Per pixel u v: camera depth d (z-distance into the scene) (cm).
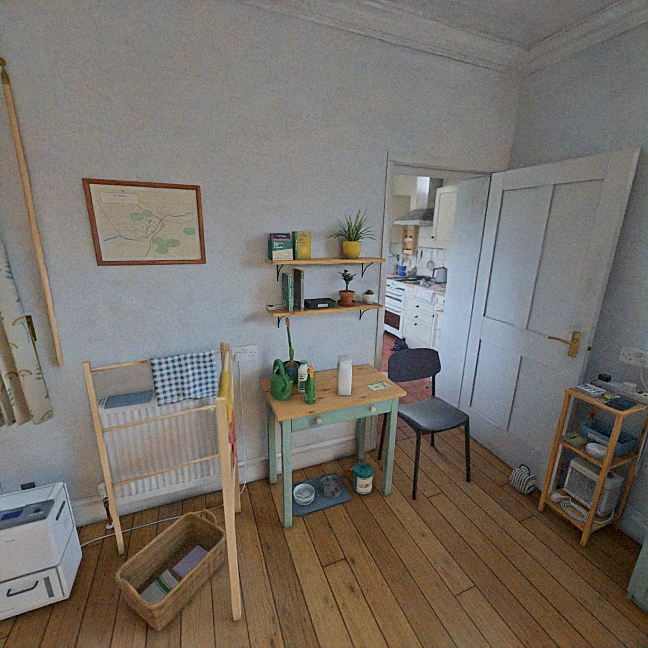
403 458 241.2
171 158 156.0
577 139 191.0
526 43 198.4
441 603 147.7
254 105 163.4
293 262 174.5
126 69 141.7
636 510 179.5
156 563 158.2
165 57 145.6
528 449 218.7
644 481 175.6
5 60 127.6
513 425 229.9
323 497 204.2
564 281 189.7
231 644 131.8
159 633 134.9
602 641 135.1
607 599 150.7
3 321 136.1
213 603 146.0
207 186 164.7
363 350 226.0
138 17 138.9
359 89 180.5
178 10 143.2
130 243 157.8
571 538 180.5
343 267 204.3
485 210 240.4
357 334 220.8
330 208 191.5
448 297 284.4
